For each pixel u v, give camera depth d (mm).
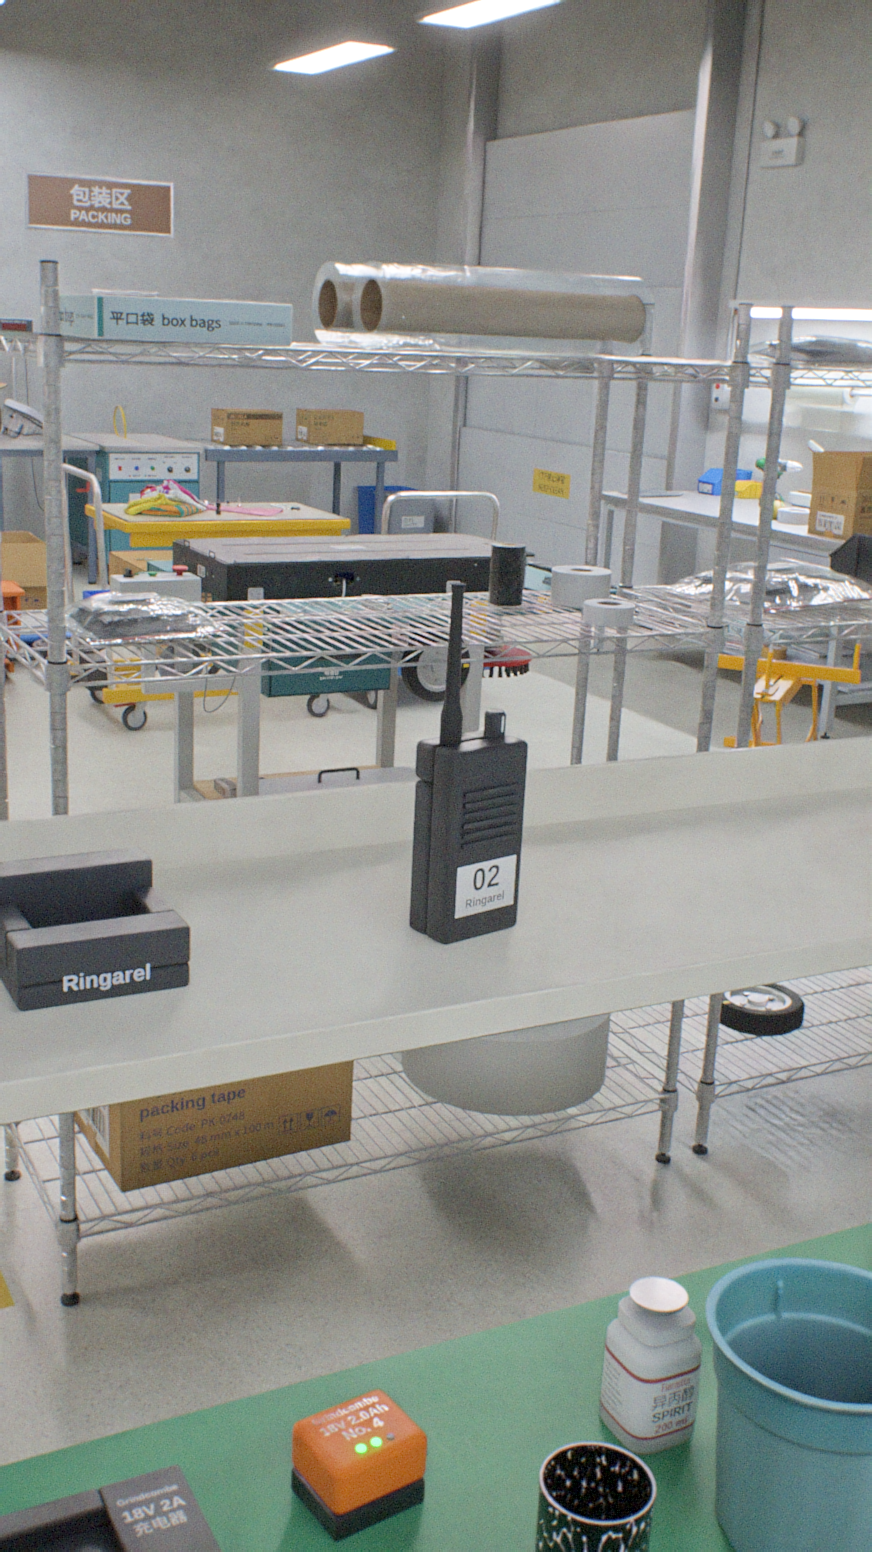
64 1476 1103
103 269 9634
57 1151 2977
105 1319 2489
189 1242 2706
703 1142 3073
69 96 9281
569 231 8990
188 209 9771
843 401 6989
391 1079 3324
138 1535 973
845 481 6135
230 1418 1169
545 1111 2893
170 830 994
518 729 6282
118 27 9303
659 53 8224
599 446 3023
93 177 9454
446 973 857
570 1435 1168
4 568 7163
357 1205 2844
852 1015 3751
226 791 4559
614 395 8651
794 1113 3261
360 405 10640
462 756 865
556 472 9167
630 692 7027
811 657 6996
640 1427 1144
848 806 1204
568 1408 1198
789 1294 1123
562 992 848
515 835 904
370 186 10263
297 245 10147
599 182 8682
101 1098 738
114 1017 785
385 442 9794
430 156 10395
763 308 7664
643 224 8353
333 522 6083
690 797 1181
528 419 9482
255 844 1025
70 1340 2434
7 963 800
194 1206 2574
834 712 6337
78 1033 766
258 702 4148
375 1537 1061
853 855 1089
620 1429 1159
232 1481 1106
